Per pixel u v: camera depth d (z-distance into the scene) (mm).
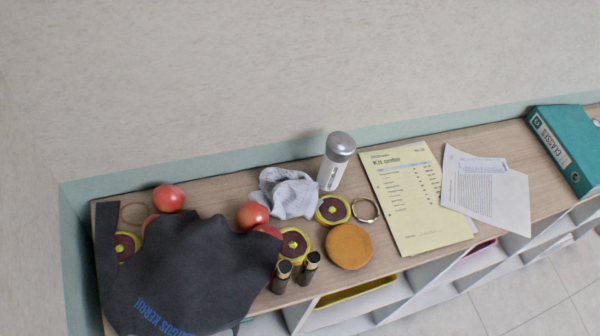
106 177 865
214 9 623
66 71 612
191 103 776
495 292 1906
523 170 1152
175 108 772
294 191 939
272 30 697
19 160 599
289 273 747
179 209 922
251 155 982
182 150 881
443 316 1803
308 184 947
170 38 639
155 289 771
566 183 1152
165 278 764
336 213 963
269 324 1207
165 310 767
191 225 845
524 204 1078
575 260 2077
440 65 932
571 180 1135
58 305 645
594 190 1153
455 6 784
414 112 1063
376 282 1332
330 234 915
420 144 1135
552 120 1202
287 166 1035
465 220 1009
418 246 948
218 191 965
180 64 690
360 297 1298
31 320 507
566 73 1167
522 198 1089
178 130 825
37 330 518
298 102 879
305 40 741
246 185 986
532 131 1256
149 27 607
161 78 700
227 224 884
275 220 944
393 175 1058
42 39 548
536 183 1131
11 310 450
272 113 881
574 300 1928
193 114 802
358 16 732
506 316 1837
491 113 1213
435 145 1152
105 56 619
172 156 886
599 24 997
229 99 802
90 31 572
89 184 863
